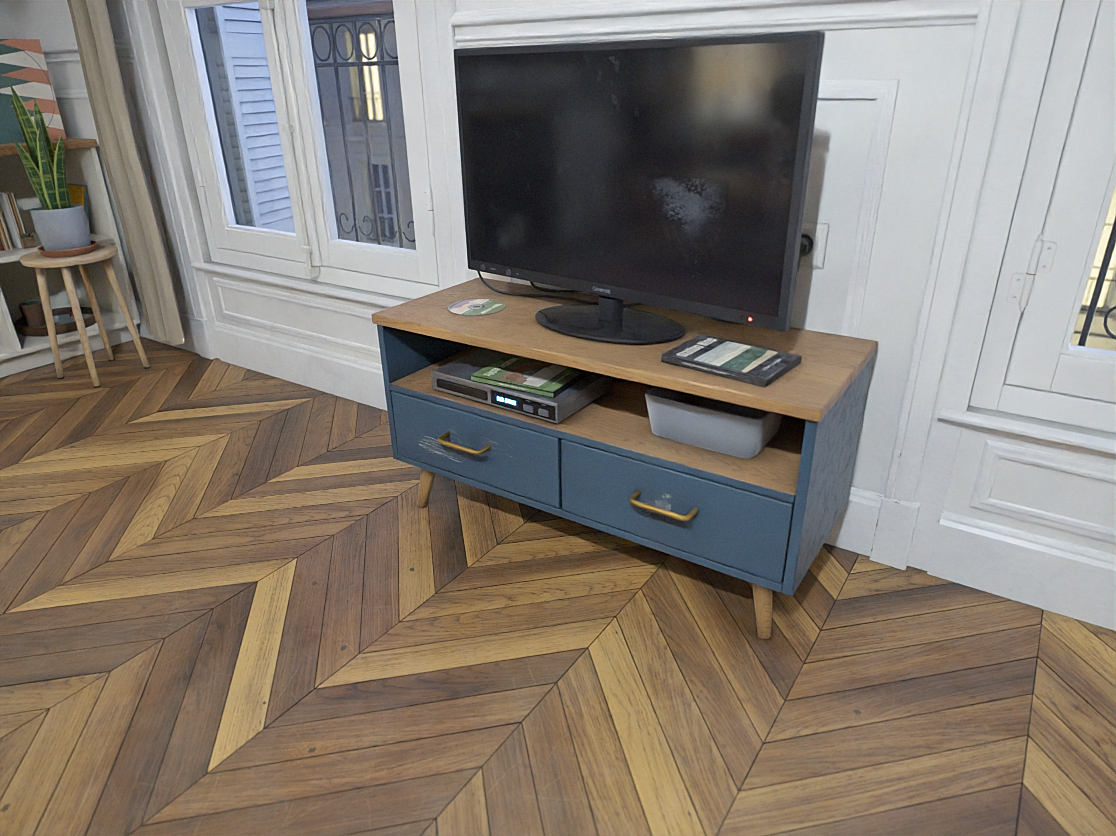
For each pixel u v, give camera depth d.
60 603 1.446
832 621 1.361
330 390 2.377
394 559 1.560
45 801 1.047
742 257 1.200
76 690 1.239
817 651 1.292
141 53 2.294
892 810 1.012
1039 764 1.074
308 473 1.905
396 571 1.522
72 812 1.031
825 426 1.147
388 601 1.436
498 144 1.449
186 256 2.562
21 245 2.593
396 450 1.682
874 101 1.245
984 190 1.202
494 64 1.390
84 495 1.823
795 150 1.089
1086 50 1.098
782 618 1.371
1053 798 1.024
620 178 1.297
